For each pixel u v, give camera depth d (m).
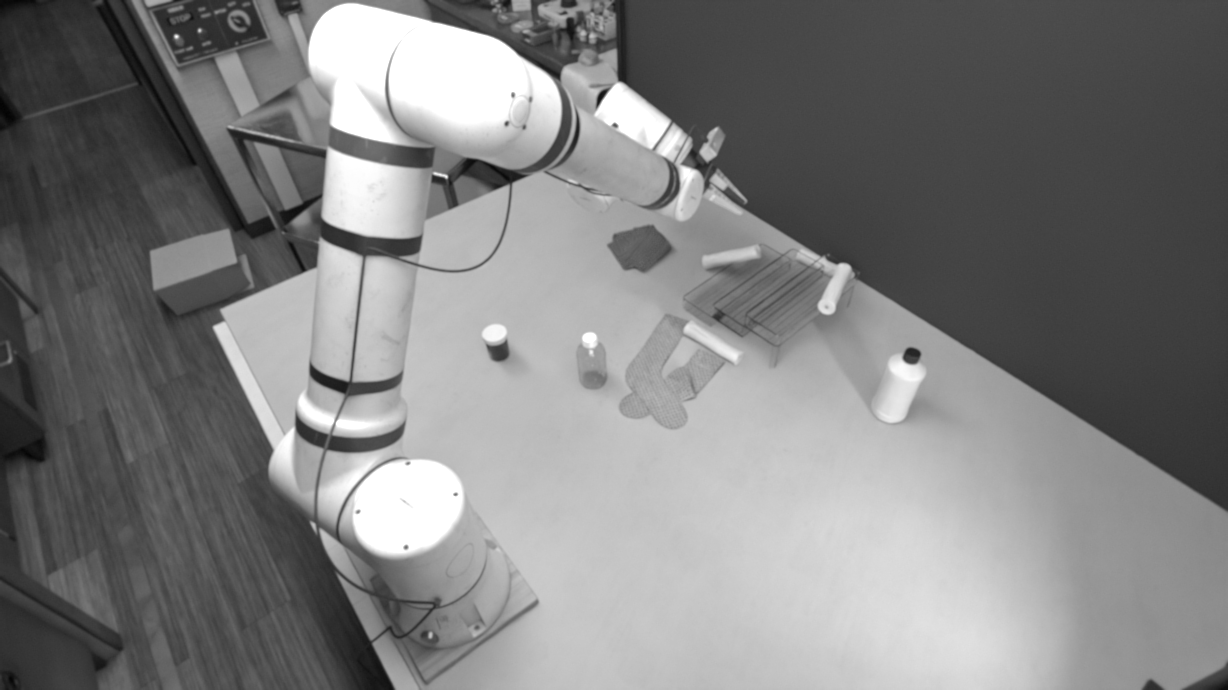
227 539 2.111
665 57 1.815
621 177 1.011
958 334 1.474
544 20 2.642
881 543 1.159
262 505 2.194
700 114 1.813
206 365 2.645
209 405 2.500
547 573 1.141
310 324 1.589
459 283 1.675
